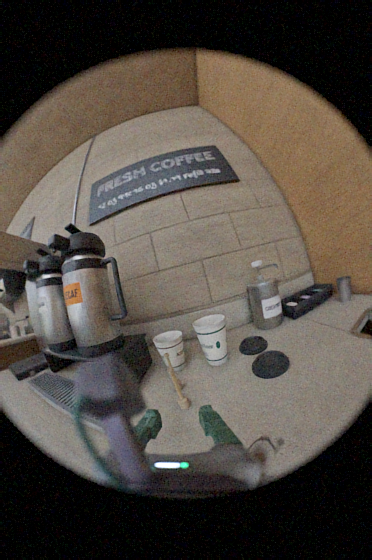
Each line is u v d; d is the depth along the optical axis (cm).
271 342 31.5
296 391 11.4
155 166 63.6
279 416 8.5
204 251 59.4
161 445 8.5
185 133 67.4
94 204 65.6
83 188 71.2
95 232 65.9
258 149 54.6
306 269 53.5
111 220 65.3
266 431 6.9
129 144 71.4
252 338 36.5
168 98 58.5
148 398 21.6
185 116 70.8
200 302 57.9
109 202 64.3
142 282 60.9
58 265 35.4
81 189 71.4
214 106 55.6
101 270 33.9
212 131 65.7
